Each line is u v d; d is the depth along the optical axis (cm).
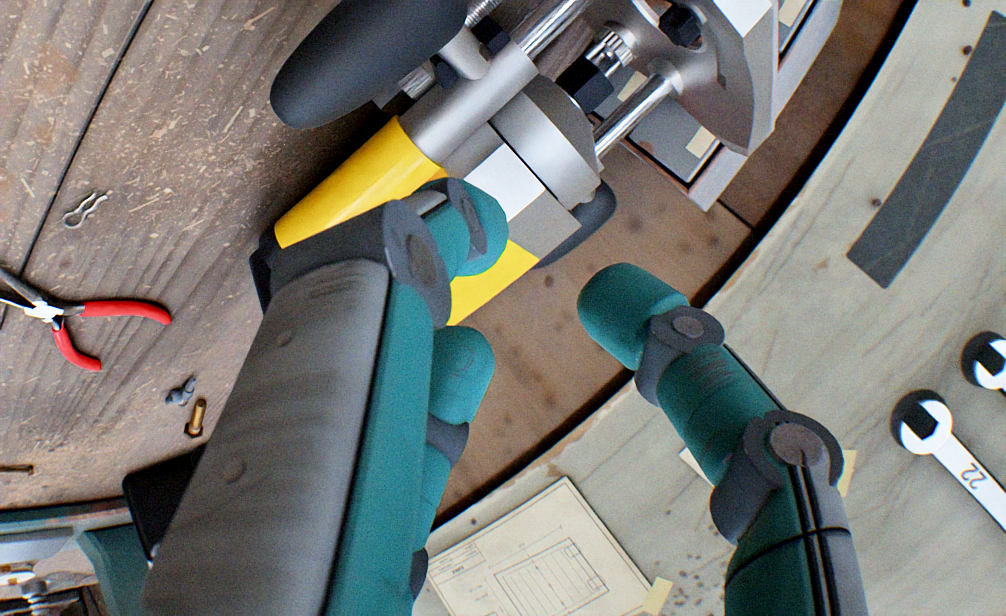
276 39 26.1
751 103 21.4
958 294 26.2
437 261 6.7
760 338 39.3
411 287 5.6
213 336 38.9
